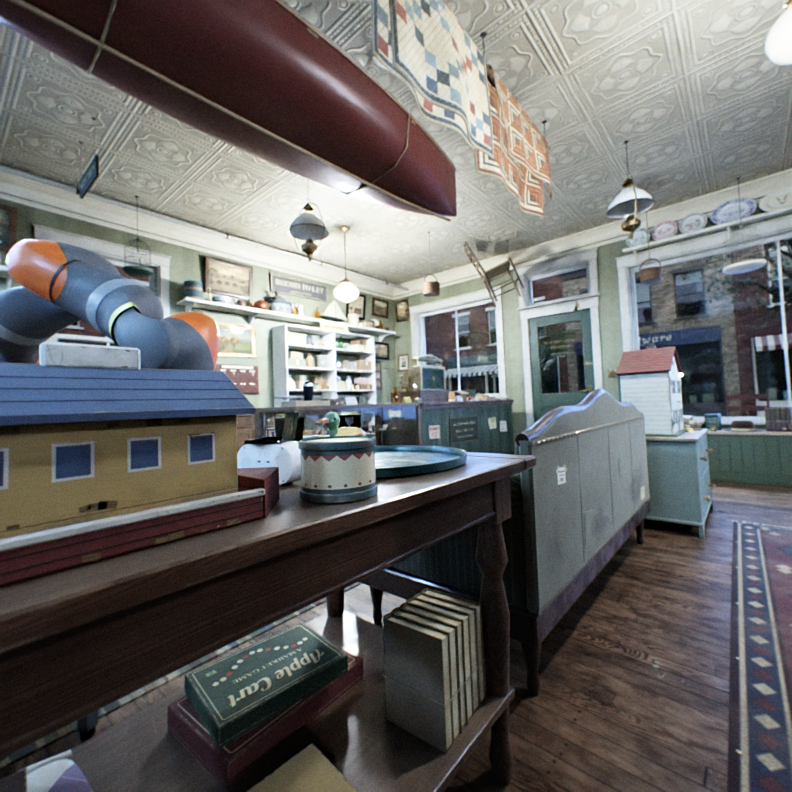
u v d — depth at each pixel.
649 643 1.466
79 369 0.445
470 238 5.418
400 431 4.343
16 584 0.346
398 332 7.556
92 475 0.402
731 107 3.146
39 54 2.482
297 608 0.532
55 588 0.333
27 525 0.366
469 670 0.903
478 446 4.992
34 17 1.554
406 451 1.178
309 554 0.555
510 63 2.635
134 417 0.415
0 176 3.617
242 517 0.495
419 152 2.640
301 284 6.037
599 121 3.217
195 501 0.456
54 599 0.315
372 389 6.630
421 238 5.362
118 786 0.775
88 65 1.775
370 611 1.764
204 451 0.485
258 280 5.537
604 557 1.706
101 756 0.843
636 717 1.137
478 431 4.991
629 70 2.739
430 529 0.761
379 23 1.747
